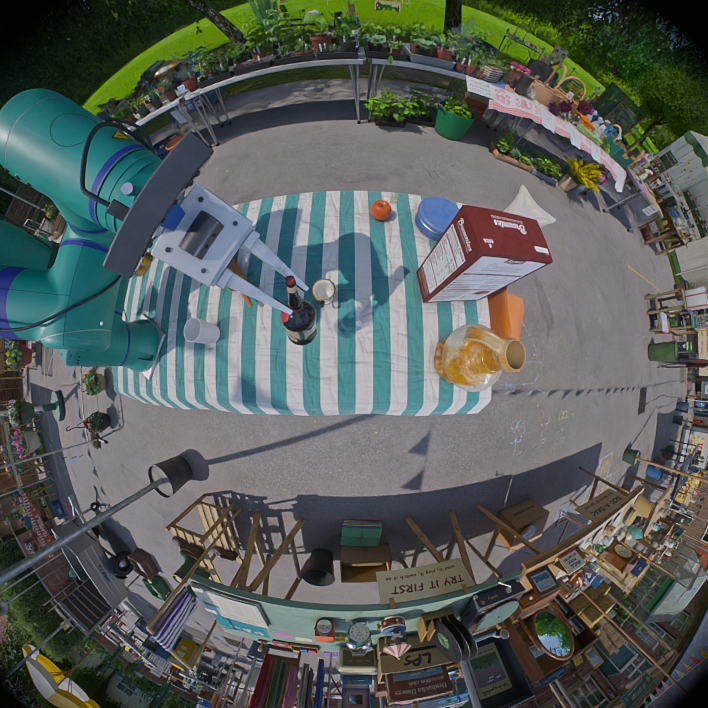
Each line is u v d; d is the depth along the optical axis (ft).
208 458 4.144
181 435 4.144
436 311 1.709
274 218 1.709
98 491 4.144
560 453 4.144
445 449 4.144
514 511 3.889
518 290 4.144
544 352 4.144
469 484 4.144
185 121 3.967
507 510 4.046
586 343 4.144
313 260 1.709
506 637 1.061
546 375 4.144
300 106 4.144
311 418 4.144
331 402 1.709
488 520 4.144
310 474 4.144
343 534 3.819
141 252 0.298
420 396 1.709
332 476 4.144
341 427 4.144
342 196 1.709
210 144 4.142
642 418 4.144
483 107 3.384
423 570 2.312
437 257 1.247
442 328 1.709
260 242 0.675
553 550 1.820
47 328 0.262
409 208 1.709
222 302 1.709
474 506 4.144
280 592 4.144
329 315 1.709
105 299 0.468
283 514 4.144
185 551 2.456
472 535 4.144
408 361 1.709
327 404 1.709
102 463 4.144
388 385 1.709
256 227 1.709
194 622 4.144
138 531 4.144
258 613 1.569
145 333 1.509
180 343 1.709
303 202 1.709
